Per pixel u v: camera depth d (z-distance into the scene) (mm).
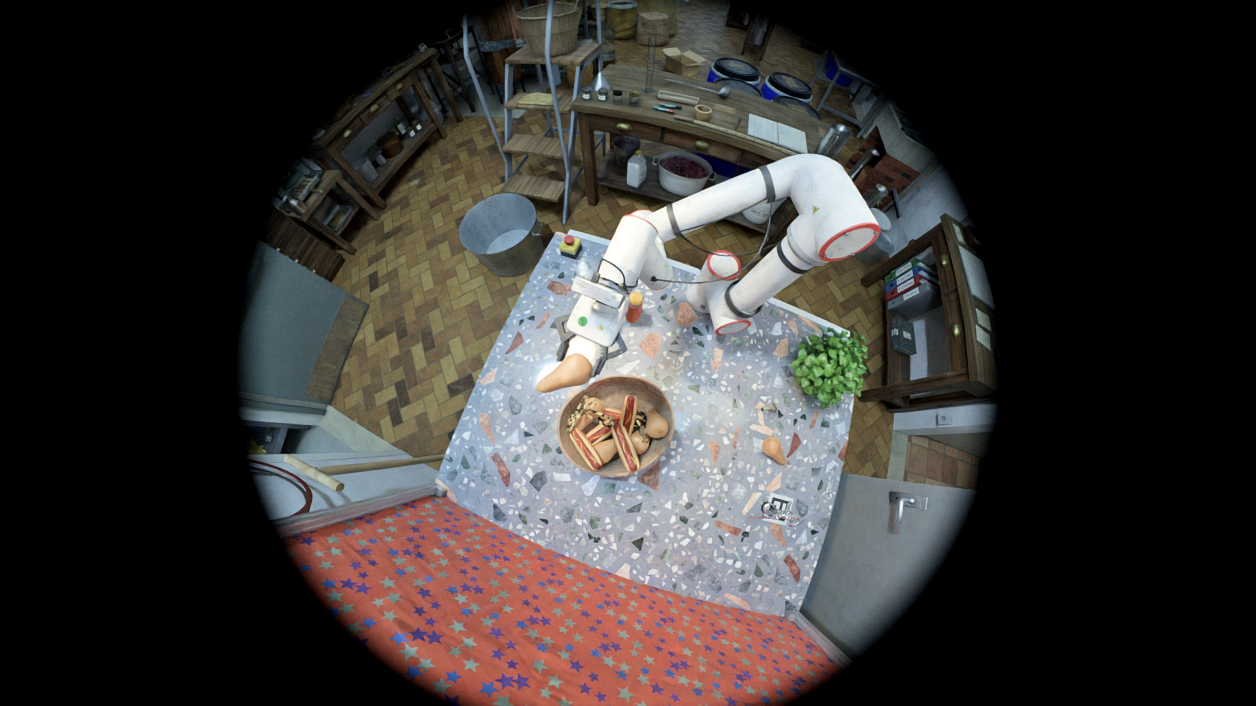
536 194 1883
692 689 357
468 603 415
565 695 292
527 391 898
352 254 2047
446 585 434
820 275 2013
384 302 1926
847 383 687
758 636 568
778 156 1225
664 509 804
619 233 477
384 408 1703
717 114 1290
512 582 538
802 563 746
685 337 951
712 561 758
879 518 734
